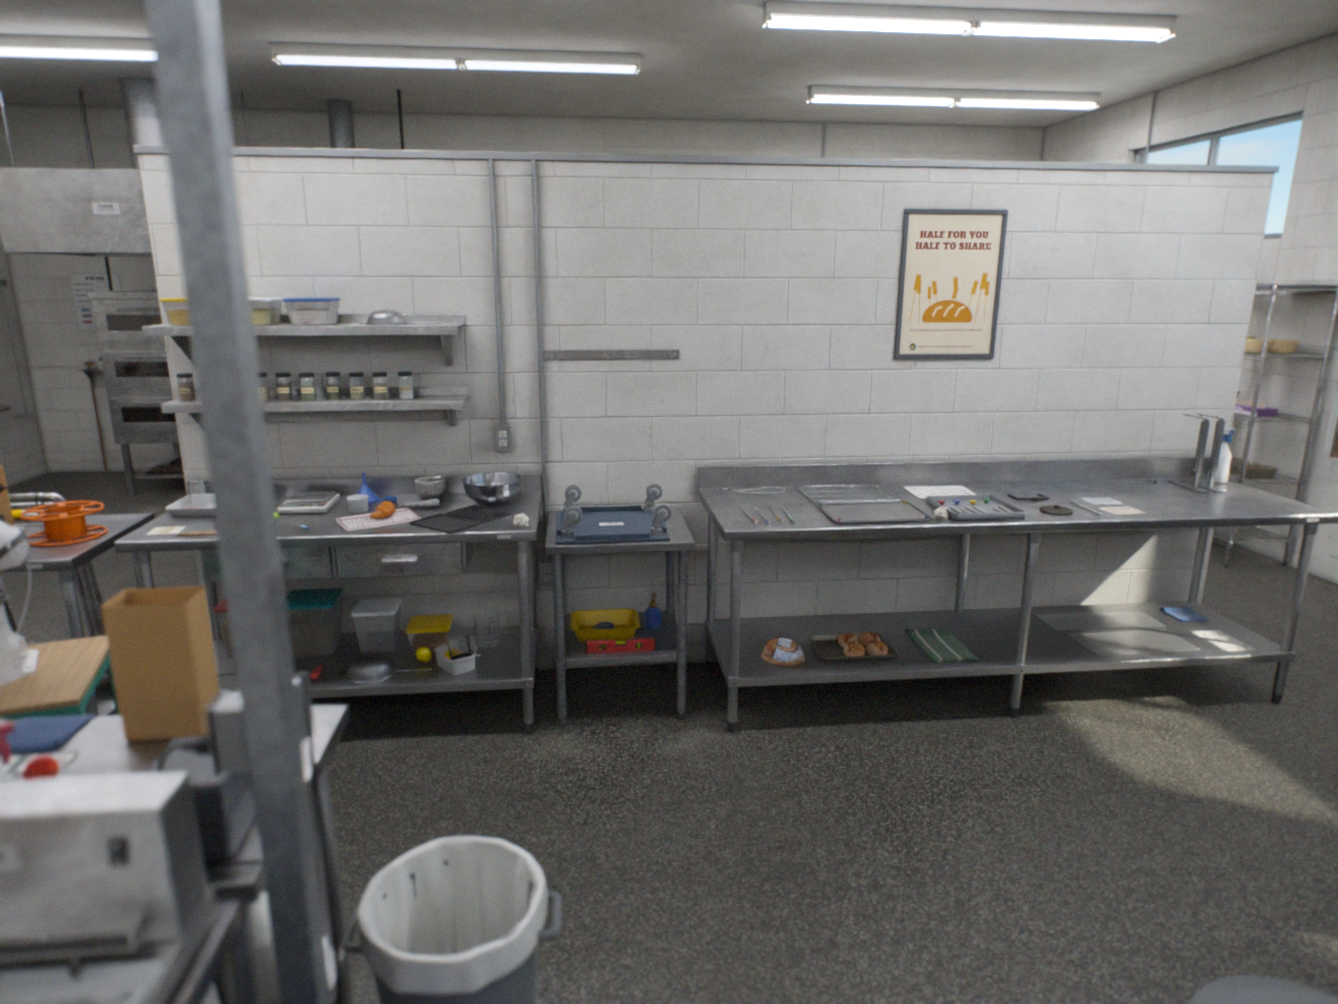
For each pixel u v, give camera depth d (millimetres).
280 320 3598
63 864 1129
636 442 3894
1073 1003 2223
